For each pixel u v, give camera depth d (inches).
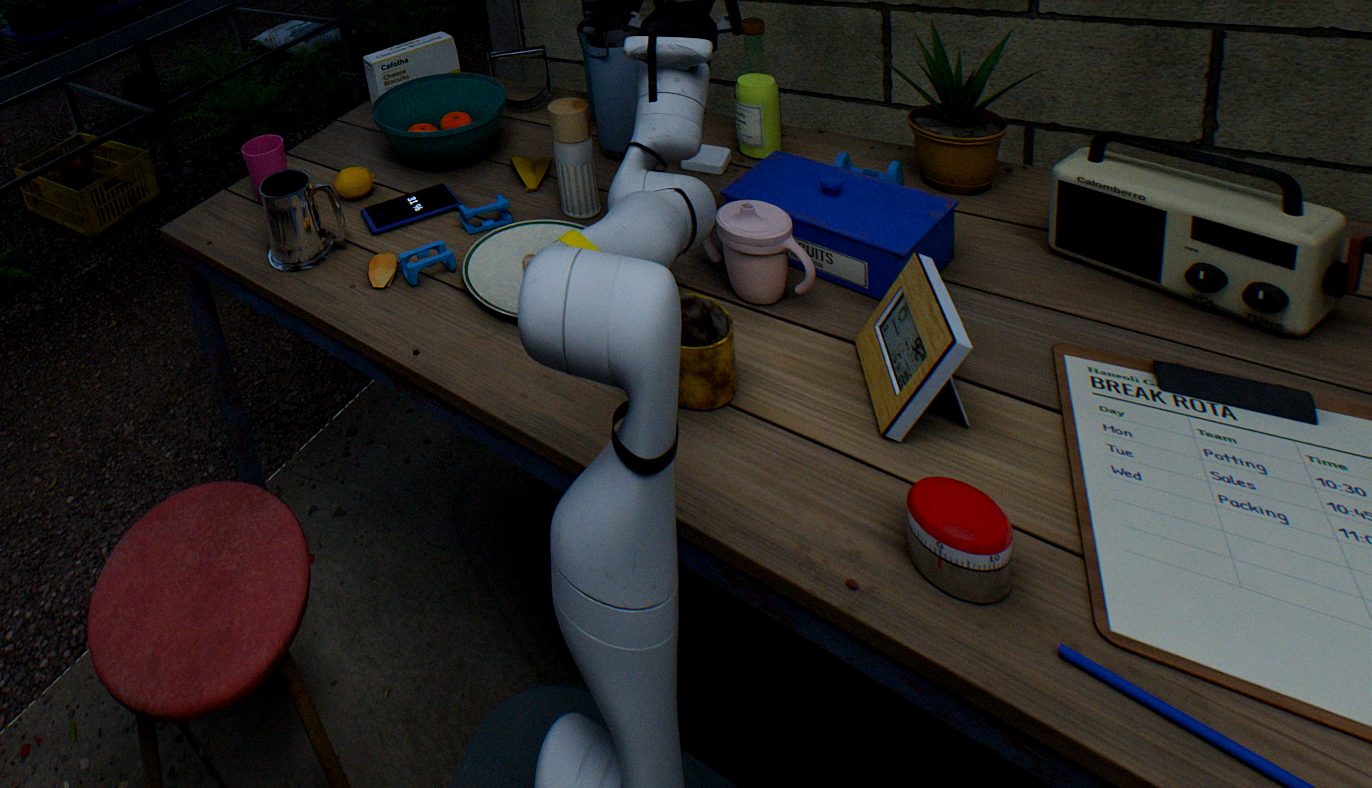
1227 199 29.82
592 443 30.96
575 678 48.74
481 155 53.34
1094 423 27.19
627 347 21.06
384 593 56.28
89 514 68.46
